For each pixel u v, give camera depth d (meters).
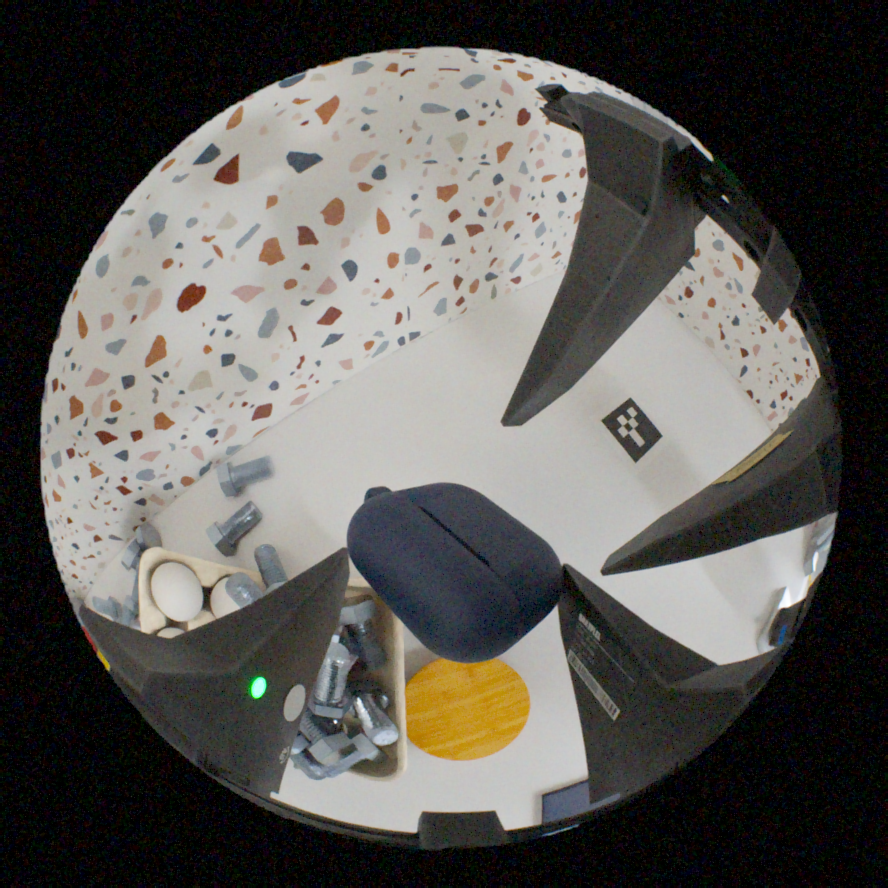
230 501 0.277
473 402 0.326
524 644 0.238
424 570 0.075
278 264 0.188
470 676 0.218
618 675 0.056
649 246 0.053
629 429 0.320
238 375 0.236
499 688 0.214
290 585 0.072
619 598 0.252
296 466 0.294
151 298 0.134
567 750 0.191
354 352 0.310
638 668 0.051
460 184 0.218
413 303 0.308
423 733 0.196
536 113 0.170
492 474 0.297
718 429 0.326
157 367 0.173
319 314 0.248
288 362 0.265
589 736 0.058
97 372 0.128
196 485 0.281
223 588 0.190
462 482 0.293
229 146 0.091
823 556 0.871
